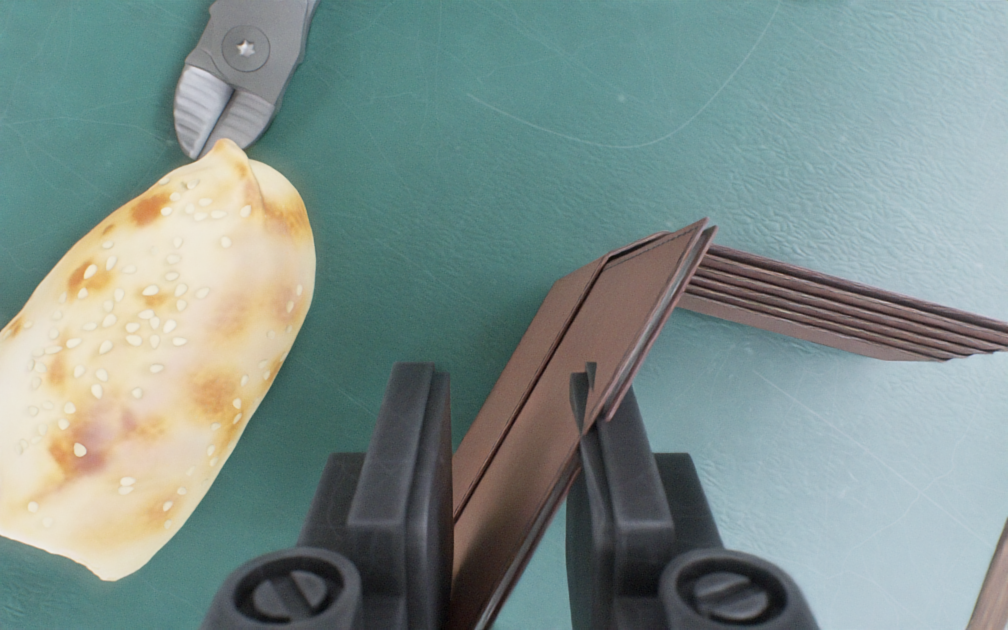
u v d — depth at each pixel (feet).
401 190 0.730
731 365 0.746
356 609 0.255
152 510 0.622
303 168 0.724
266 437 0.712
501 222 0.736
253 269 0.625
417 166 0.732
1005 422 0.764
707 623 0.245
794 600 0.254
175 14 0.722
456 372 0.727
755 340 0.749
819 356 0.753
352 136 0.729
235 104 0.707
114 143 0.713
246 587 0.267
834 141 0.763
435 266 0.729
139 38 0.718
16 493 0.592
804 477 0.747
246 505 0.708
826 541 0.746
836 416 0.752
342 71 0.731
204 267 0.615
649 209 0.747
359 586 0.260
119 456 0.598
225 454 0.663
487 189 0.736
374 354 0.722
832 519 0.747
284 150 0.724
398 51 0.735
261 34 0.689
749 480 0.743
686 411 0.741
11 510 0.591
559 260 0.738
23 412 0.591
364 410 0.719
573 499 0.371
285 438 0.713
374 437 0.326
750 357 0.748
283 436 0.713
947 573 0.753
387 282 0.726
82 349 0.597
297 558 0.274
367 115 0.731
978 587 0.755
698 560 0.272
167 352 0.607
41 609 0.691
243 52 0.692
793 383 0.750
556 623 0.724
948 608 0.752
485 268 0.733
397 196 0.730
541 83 0.744
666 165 0.750
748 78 0.759
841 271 0.758
